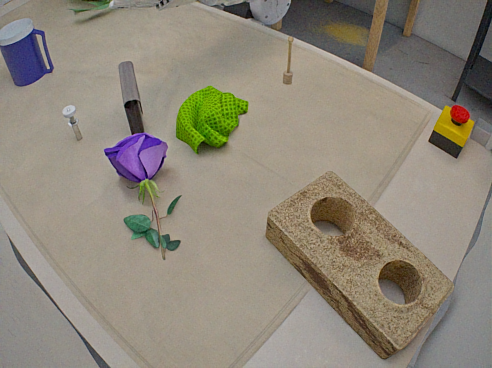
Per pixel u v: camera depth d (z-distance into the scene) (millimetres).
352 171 618
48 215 568
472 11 1902
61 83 797
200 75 791
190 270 511
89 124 702
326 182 527
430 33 2240
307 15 2439
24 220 561
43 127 703
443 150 647
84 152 655
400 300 472
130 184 607
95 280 498
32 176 621
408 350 425
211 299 483
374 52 1889
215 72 796
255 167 626
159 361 428
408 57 2129
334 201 510
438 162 630
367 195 586
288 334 451
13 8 1153
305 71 797
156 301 481
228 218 564
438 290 416
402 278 465
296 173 616
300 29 2302
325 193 515
